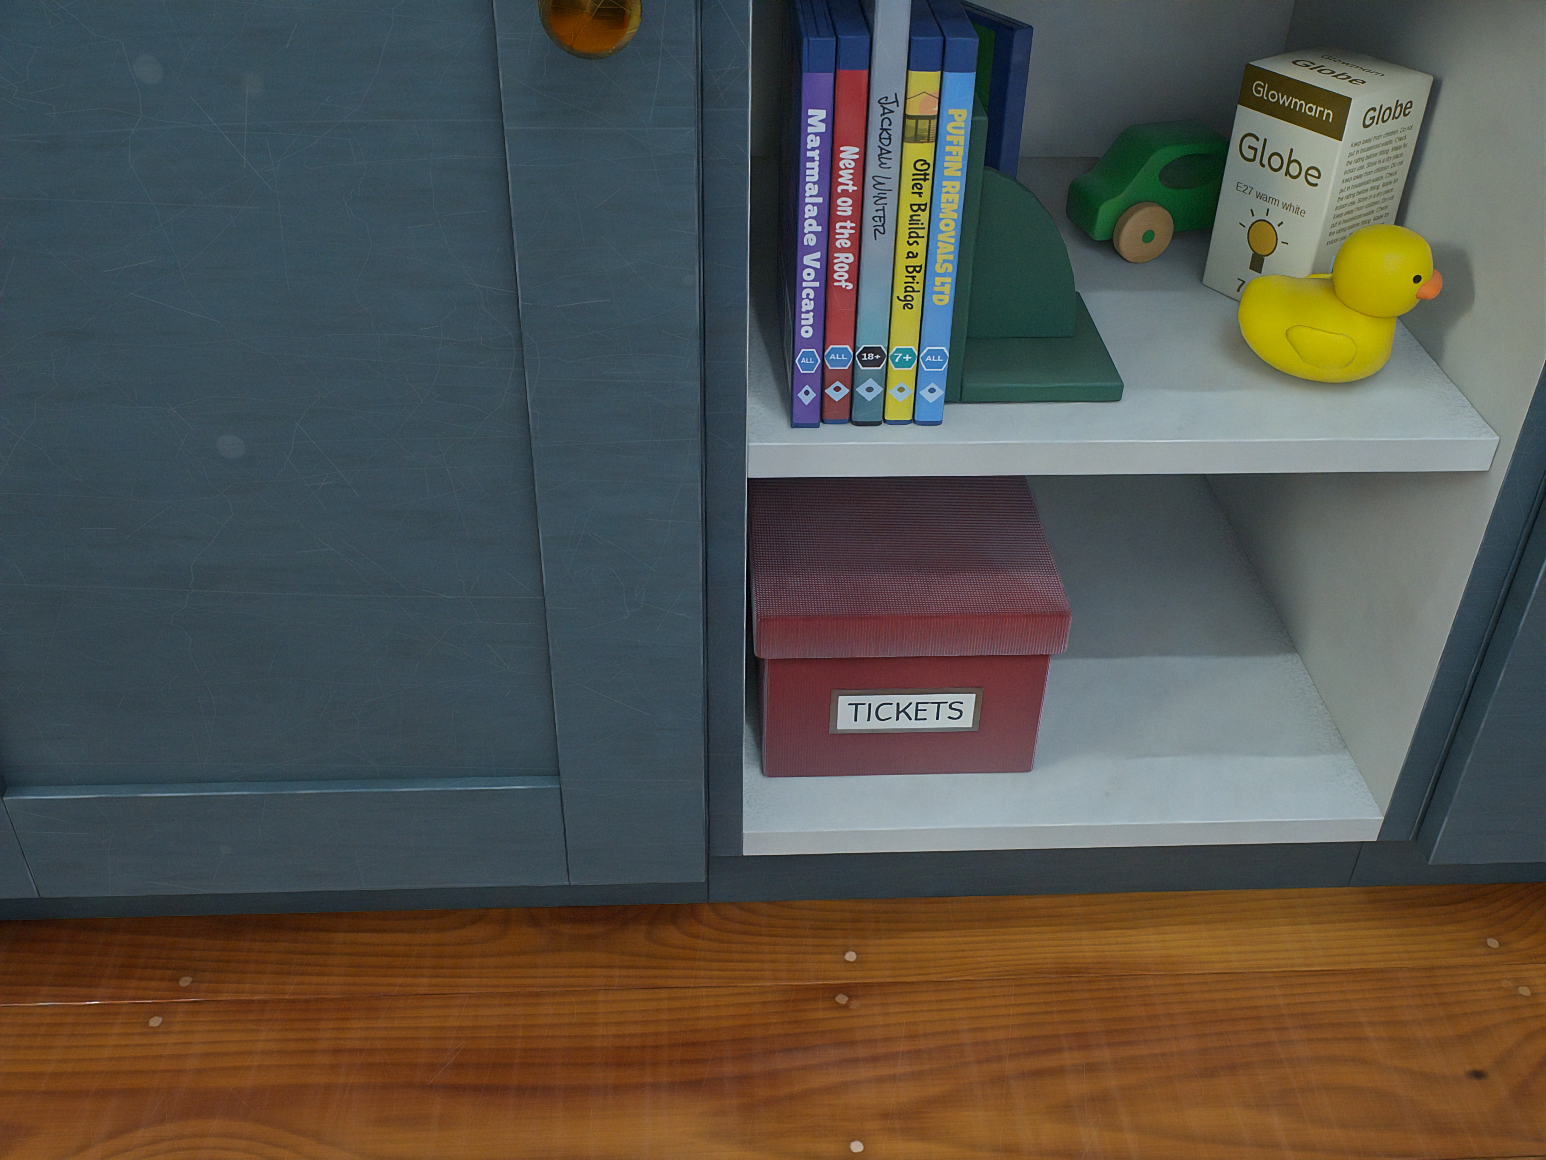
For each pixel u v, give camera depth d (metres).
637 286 0.590
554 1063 0.793
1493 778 0.773
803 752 0.818
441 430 0.632
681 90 0.547
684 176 0.565
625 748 0.730
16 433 0.623
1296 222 0.754
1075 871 0.885
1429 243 0.756
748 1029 0.813
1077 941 0.867
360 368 0.613
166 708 0.711
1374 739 0.825
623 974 0.841
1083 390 0.702
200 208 0.571
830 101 0.597
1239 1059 0.804
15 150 0.555
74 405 0.616
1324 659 0.890
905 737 0.816
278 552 0.663
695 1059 0.797
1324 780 0.837
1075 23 0.922
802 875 0.875
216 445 0.631
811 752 0.818
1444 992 0.843
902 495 0.852
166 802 0.735
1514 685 0.737
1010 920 0.879
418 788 0.740
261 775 0.739
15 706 0.706
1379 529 0.816
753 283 0.806
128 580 0.668
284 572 0.670
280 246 0.582
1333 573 0.876
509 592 0.683
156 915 0.866
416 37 0.539
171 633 0.686
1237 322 0.781
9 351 0.601
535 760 0.742
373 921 0.868
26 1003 0.816
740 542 0.688
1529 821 0.793
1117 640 0.935
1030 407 0.704
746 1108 0.774
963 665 0.788
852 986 0.838
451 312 0.601
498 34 0.532
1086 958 0.857
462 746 0.735
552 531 0.655
